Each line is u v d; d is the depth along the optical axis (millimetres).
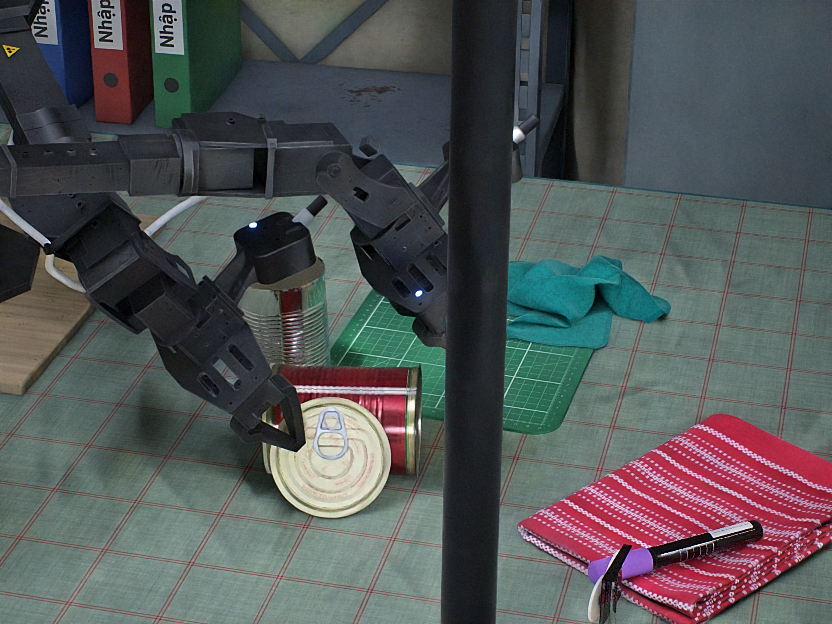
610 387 1630
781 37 2367
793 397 1617
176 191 1285
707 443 1518
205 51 2770
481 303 560
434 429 1566
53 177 1255
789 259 1853
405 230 1366
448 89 2900
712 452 1509
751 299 1777
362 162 1375
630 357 1677
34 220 1342
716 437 1523
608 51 2903
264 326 1557
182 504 1464
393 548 1415
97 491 1479
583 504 1447
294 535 1429
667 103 2436
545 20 2901
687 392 1623
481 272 555
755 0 2353
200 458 1523
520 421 1573
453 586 608
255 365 1353
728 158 2453
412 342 1692
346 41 2981
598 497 1456
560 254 1858
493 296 560
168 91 2725
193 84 2730
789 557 1393
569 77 2935
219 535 1428
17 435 1551
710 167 2464
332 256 1850
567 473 1508
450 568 606
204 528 1436
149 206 1949
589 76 2927
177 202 1958
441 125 2772
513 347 1685
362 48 2981
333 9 2962
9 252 1804
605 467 1517
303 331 1563
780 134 2424
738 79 2403
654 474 1486
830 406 1605
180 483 1490
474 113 533
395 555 1407
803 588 1375
